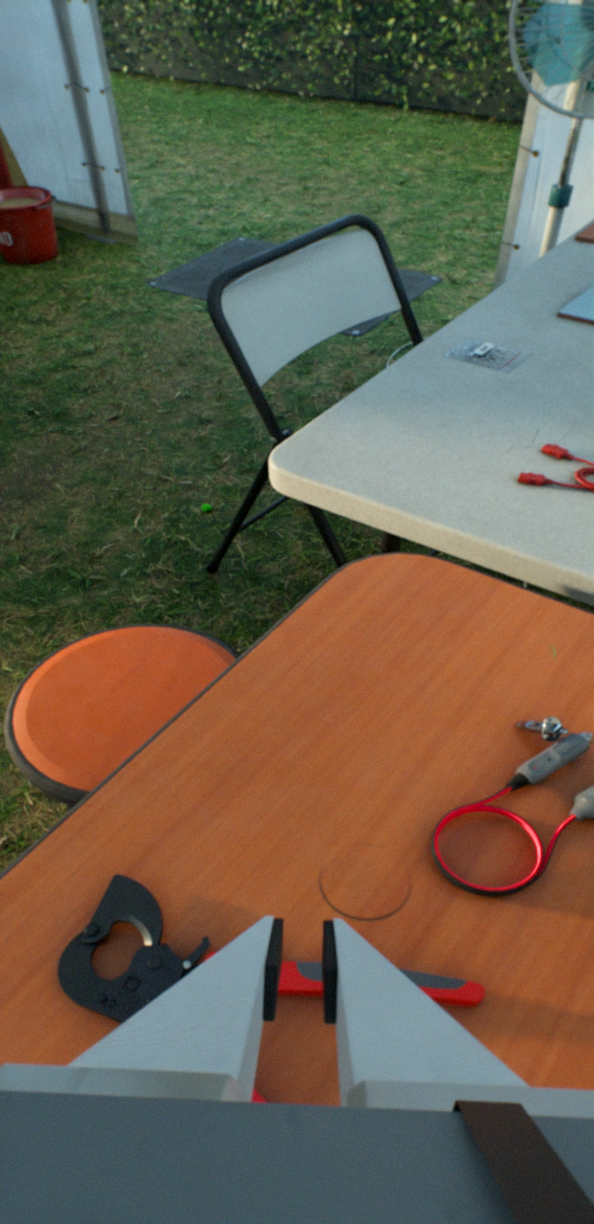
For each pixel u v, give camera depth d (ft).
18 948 1.906
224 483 7.038
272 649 2.558
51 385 8.324
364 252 4.816
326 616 2.656
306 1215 0.166
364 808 2.146
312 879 2.008
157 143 14.253
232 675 2.486
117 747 3.363
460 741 2.290
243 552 6.325
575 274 4.492
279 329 4.536
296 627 2.624
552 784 2.182
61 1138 0.192
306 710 2.383
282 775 2.225
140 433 7.638
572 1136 0.200
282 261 4.510
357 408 3.561
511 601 2.682
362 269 4.842
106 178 10.494
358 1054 0.306
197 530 6.590
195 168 13.208
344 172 12.864
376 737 2.307
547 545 2.877
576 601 5.893
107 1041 0.312
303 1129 0.200
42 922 1.949
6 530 6.657
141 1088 0.254
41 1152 0.186
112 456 7.378
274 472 3.292
